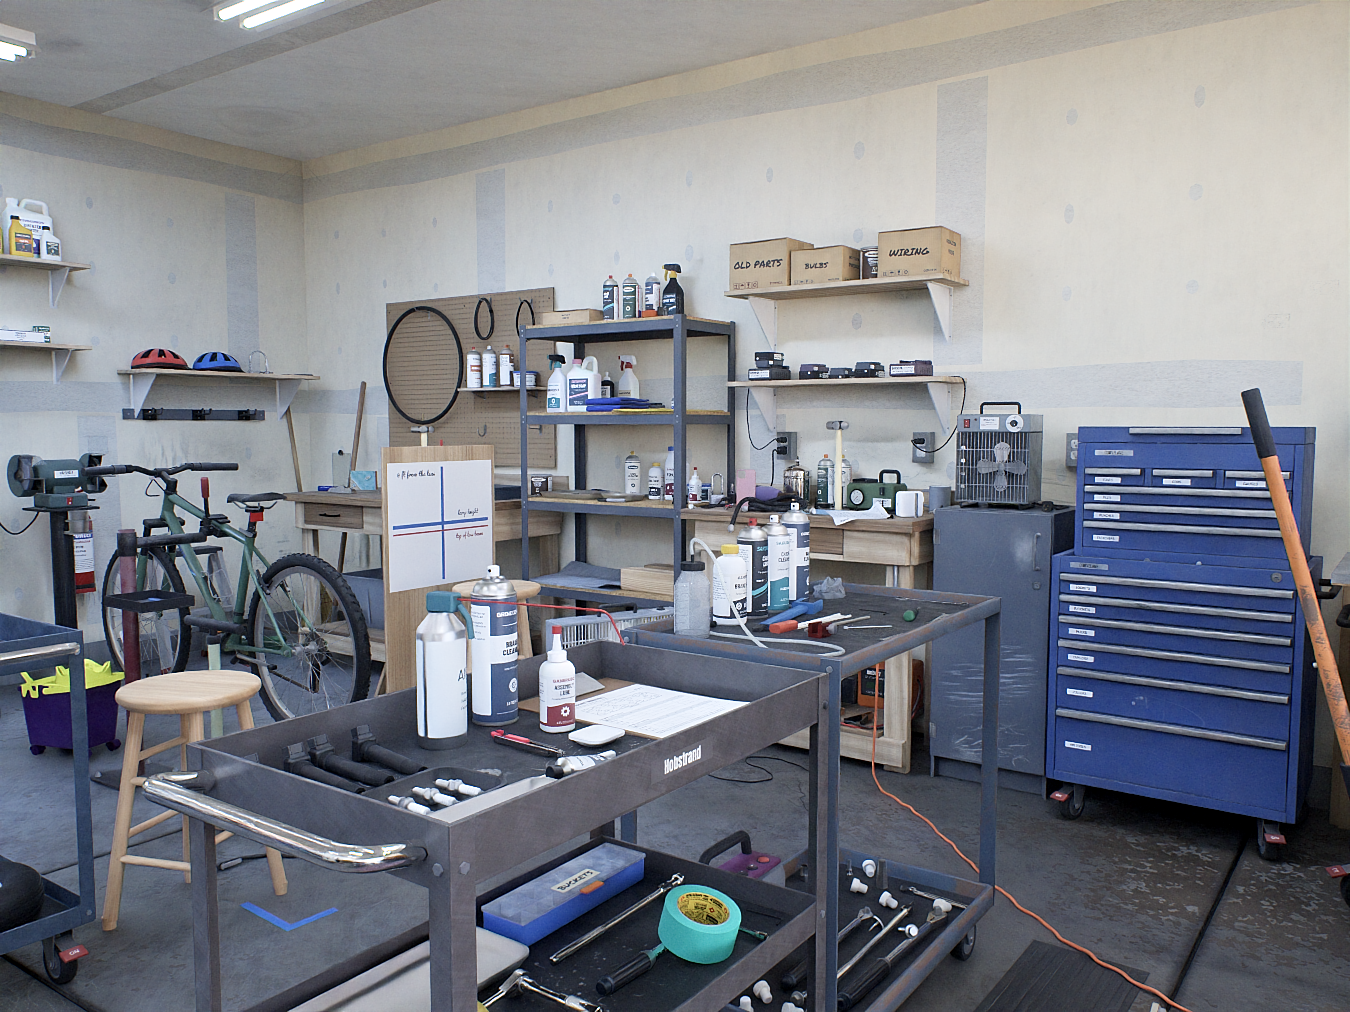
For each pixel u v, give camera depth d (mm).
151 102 5065
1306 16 3297
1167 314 3580
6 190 4929
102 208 5283
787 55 4335
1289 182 3352
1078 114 3702
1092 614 3214
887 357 4171
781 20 4035
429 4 3883
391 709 1491
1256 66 3383
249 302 5955
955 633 3621
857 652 1801
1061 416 3803
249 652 3805
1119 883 2860
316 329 6214
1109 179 3658
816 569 4415
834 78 4222
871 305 4195
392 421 5845
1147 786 3161
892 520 3646
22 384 5023
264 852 3064
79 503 4832
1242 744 3001
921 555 3727
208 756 1232
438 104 5093
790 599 2375
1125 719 3164
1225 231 3464
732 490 4302
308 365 6280
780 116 4372
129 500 5461
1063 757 3292
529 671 1717
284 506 6199
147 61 4494
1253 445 3041
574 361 4743
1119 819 3325
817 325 4338
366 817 1070
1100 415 3726
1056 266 3779
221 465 4277
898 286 3984
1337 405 3317
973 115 3913
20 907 2270
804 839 3163
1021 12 3790
